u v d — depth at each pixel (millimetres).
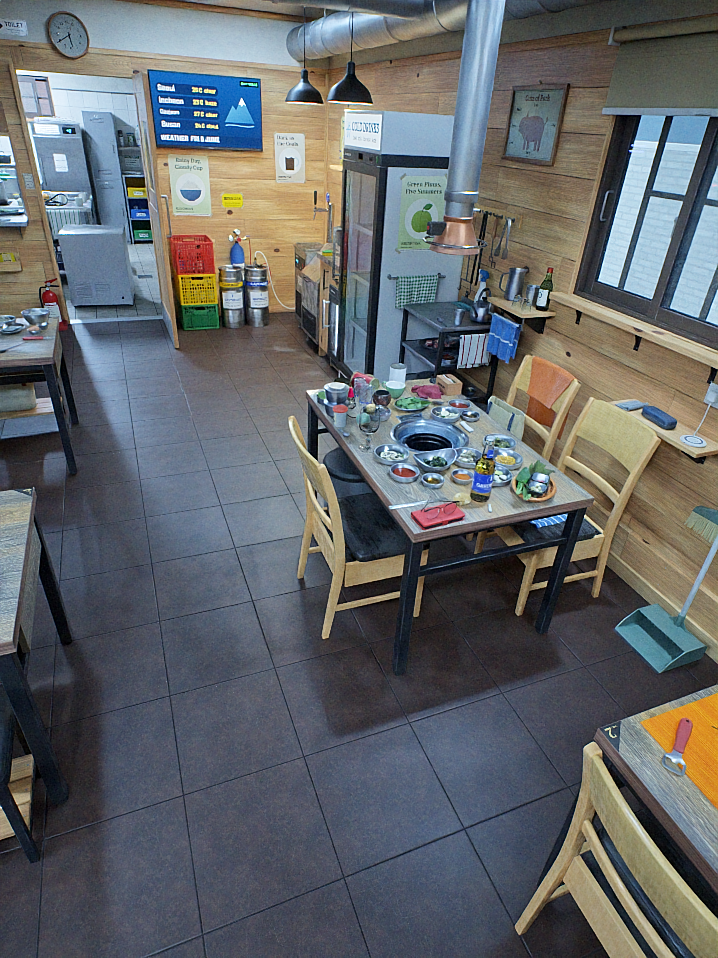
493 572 2859
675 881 928
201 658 2314
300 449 2077
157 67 4957
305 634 2451
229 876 1659
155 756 1954
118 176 8693
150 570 2739
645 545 2715
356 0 2966
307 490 2496
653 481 2655
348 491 2761
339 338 4409
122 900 1595
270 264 6141
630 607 2699
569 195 2863
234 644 2384
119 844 1715
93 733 2014
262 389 4614
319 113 5581
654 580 2695
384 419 2575
